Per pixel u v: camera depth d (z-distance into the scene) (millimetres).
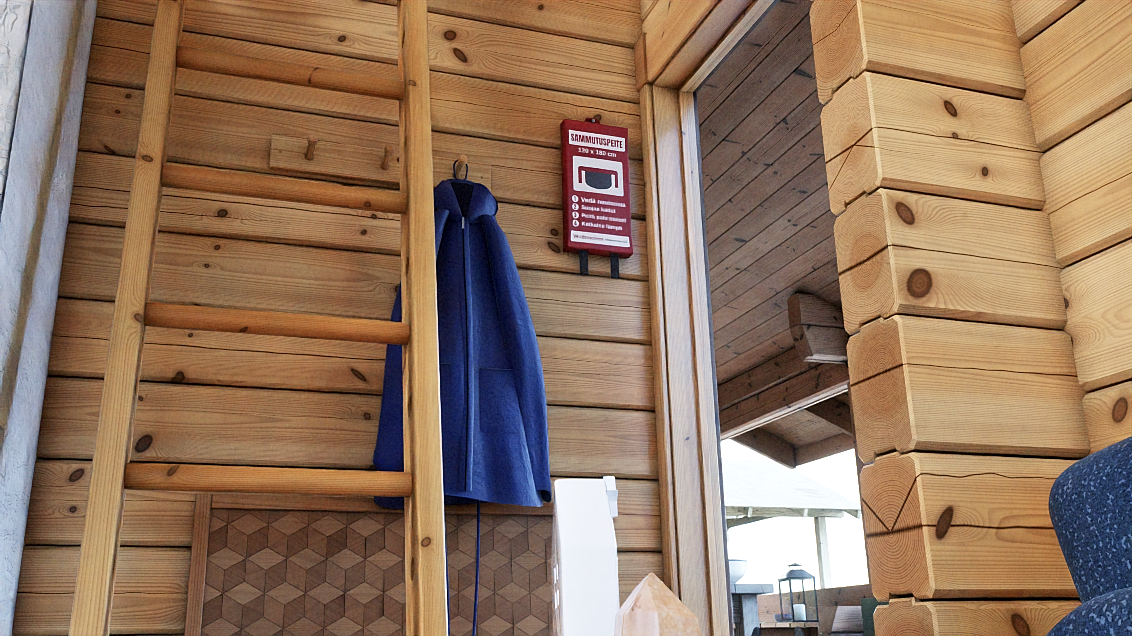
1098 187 1266
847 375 5217
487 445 2152
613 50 2703
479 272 2281
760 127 4191
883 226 1252
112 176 2176
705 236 2570
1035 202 1342
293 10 2430
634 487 2359
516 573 2188
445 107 2488
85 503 1975
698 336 2455
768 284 5258
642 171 2622
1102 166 1263
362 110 2413
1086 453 1248
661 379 2414
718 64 2569
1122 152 1236
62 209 2034
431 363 1824
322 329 1836
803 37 3672
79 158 2164
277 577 2028
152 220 1786
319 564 2064
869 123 1294
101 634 1450
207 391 2111
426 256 1930
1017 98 1400
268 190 1942
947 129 1324
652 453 2399
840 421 6625
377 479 1729
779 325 5598
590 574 550
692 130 2643
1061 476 811
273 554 2041
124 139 2207
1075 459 1261
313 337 1842
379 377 2238
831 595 5197
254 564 2023
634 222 2569
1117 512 748
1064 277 1306
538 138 2549
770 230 4821
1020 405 1230
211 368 2127
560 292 2444
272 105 2348
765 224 4792
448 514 2187
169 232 2195
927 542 1132
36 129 1692
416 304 1873
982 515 1165
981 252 1282
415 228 1953
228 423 2106
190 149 2249
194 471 1638
